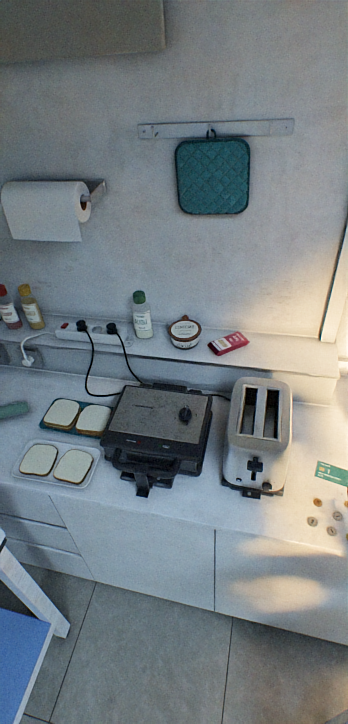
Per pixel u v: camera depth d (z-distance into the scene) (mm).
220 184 1032
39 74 991
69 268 1370
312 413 1253
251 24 830
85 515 1228
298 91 885
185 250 1215
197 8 834
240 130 960
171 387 1258
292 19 809
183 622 1618
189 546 1192
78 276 1384
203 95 935
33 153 1129
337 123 907
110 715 1426
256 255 1169
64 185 1064
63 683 1505
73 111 1029
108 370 1416
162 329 1408
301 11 798
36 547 1560
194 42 873
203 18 842
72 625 1644
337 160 956
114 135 1043
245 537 1063
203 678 1480
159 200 1130
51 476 1160
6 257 1406
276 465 960
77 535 1361
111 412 1292
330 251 1107
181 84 931
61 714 1439
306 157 968
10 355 1497
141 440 1105
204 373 1307
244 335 1346
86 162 1109
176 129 994
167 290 1331
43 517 1327
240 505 1050
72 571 1657
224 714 1402
